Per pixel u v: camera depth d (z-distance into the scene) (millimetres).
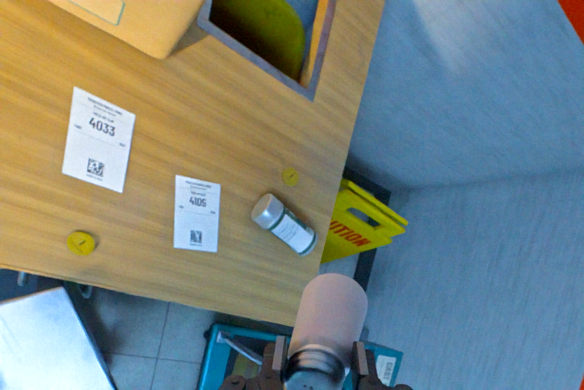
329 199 636
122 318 1266
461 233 1357
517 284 1171
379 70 877
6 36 389
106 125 444
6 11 386
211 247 541
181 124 488
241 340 1352
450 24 703
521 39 698
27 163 414
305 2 718
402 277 1546
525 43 704
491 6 648
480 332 1244
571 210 1083
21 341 428
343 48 594
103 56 432
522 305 1150
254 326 1548
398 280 1561
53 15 404
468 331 1278
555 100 831
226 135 522
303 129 584
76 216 446
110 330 1253
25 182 416
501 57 749
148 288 506
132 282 493
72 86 422
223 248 552
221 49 497
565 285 1065
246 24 774
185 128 491
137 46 437
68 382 461
